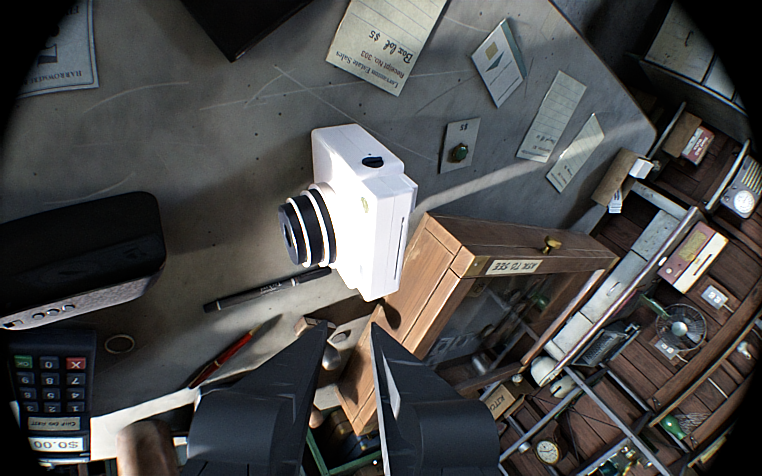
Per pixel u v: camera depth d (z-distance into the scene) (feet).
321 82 0.955
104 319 1.055
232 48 0.758
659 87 5.605
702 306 5.965
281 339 1.585
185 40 0.729
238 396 0.270
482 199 1.688
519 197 1.847
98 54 0.651
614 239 7.359
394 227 0.894
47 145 0.697
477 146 1.436
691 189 6.153
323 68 0.933
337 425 7.011
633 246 5.185
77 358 0.961
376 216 0.838
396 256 0.975
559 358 6.041
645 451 5.221
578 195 2.201
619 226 7.277
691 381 5.691
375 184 0.845
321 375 1.974
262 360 1.612
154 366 1.292
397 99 1.110
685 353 5.953
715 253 4.587
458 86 1.195
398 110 1.138
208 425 0.243
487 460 0.256
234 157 0.965
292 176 1.096
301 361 0.369
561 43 1.298
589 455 7.521
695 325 5.428
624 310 5.660
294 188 1.127
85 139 0.739
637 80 6.049
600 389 7.465
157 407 1.447
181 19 0.698
